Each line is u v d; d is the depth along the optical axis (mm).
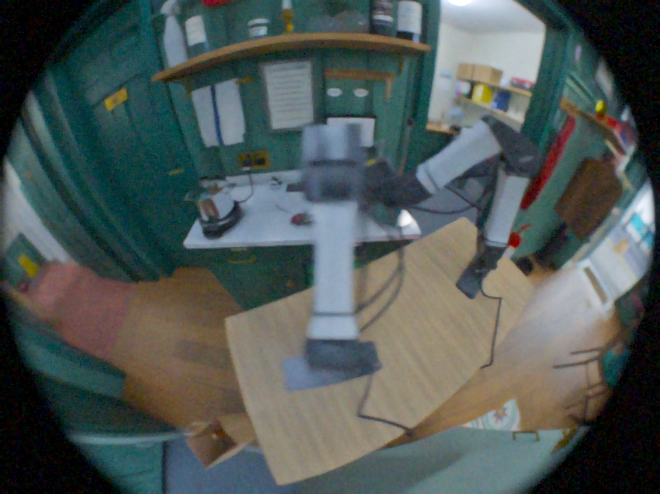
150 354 987
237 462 571
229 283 900
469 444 361
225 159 807
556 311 1008
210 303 1375
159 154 820
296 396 295
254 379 315
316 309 253
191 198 565
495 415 628
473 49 1674
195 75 512
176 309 1306
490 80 1506
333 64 549
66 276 1351
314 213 258
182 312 1294
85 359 498
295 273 826
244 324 404
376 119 683
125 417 427
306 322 411
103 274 1345
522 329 1014
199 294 1428
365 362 301
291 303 445
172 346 1075
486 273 421
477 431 435
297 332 394
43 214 611
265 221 709
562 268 1236
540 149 680
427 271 493
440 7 321
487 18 881
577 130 509
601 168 446
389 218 697
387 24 352
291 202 787
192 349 1088
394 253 544
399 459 450
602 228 789
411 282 473
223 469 514
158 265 1391
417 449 499
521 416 536
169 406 744
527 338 946
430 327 382
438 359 326
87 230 869
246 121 693
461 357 318
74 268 1484
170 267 1535
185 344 1106
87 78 337
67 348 400
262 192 853
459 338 351
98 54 285
